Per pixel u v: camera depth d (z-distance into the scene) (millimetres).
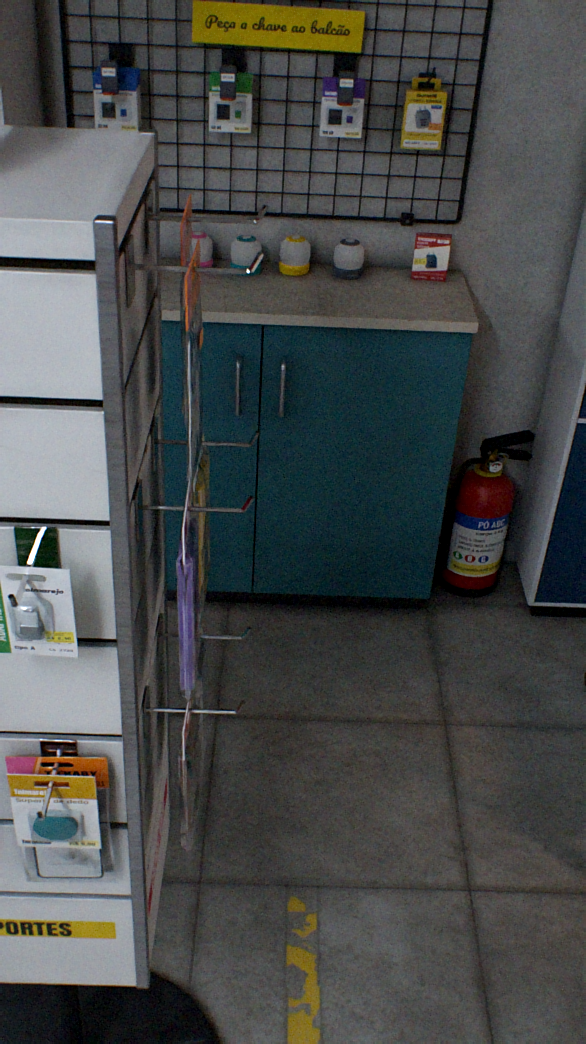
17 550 933
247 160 2339
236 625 2684
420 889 2052
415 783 2274
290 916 1989
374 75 2237
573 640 2694
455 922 1994
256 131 2303
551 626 2737
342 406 2356
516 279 2498
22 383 841
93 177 853
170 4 2159
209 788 2239
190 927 1960
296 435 2399
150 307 1035
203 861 2084
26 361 830
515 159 2337
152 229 973
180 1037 1758
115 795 1123
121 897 1232
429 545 2577
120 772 1102
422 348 2274
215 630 2665
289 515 2527
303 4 2158
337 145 2297
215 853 2100
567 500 2521
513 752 2362
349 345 2270
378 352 2280
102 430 865
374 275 2426
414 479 2467
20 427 864
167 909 1989
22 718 1057
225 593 2742
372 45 2203
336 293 2326
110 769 1100
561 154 2331
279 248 2455
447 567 2808
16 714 1054
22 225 767
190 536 1011
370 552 2590
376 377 2314
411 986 1881
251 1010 1830
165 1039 1751
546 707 2486
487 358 2617
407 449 2420
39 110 2243
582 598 2694
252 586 2677
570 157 2335
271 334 2256
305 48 2178
